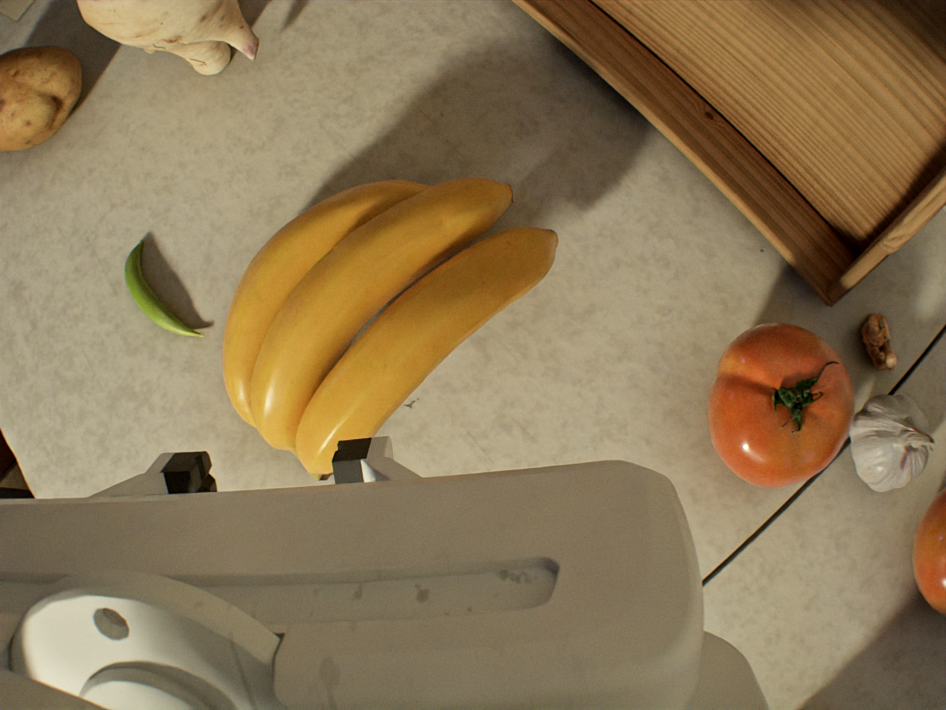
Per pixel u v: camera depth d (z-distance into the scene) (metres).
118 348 0.453
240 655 0.111
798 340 0.345
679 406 0.402
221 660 0.111
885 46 0.289
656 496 0.150
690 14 0.386
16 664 0.114
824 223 0.398
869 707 0.353
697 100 0.420
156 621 0.109
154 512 0.162
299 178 0.456
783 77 0.360
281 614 0.128
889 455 0.344
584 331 0.416
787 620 0.372
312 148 0.459
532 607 0.124
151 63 0.493
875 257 0.333
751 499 0.388
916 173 0.321
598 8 0.444
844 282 0.363
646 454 0.399
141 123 0.483
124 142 0.482
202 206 0.463
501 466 0.409
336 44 0.472
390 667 0.109
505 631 0.114
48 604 0.109
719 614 0.378
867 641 0.361
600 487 0.156
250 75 0.477
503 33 0.458
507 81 0.451
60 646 0.112
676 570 0.125
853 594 0.368
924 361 0.386
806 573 0.375
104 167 0.481
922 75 0.280
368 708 0.104
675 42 0.411
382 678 0.107
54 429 0.449
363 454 0.206
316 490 0.167
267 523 0.154
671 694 0.107
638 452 0.400
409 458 0.416
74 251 0.471
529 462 0.407
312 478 0.421
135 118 0.485
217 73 0.482
